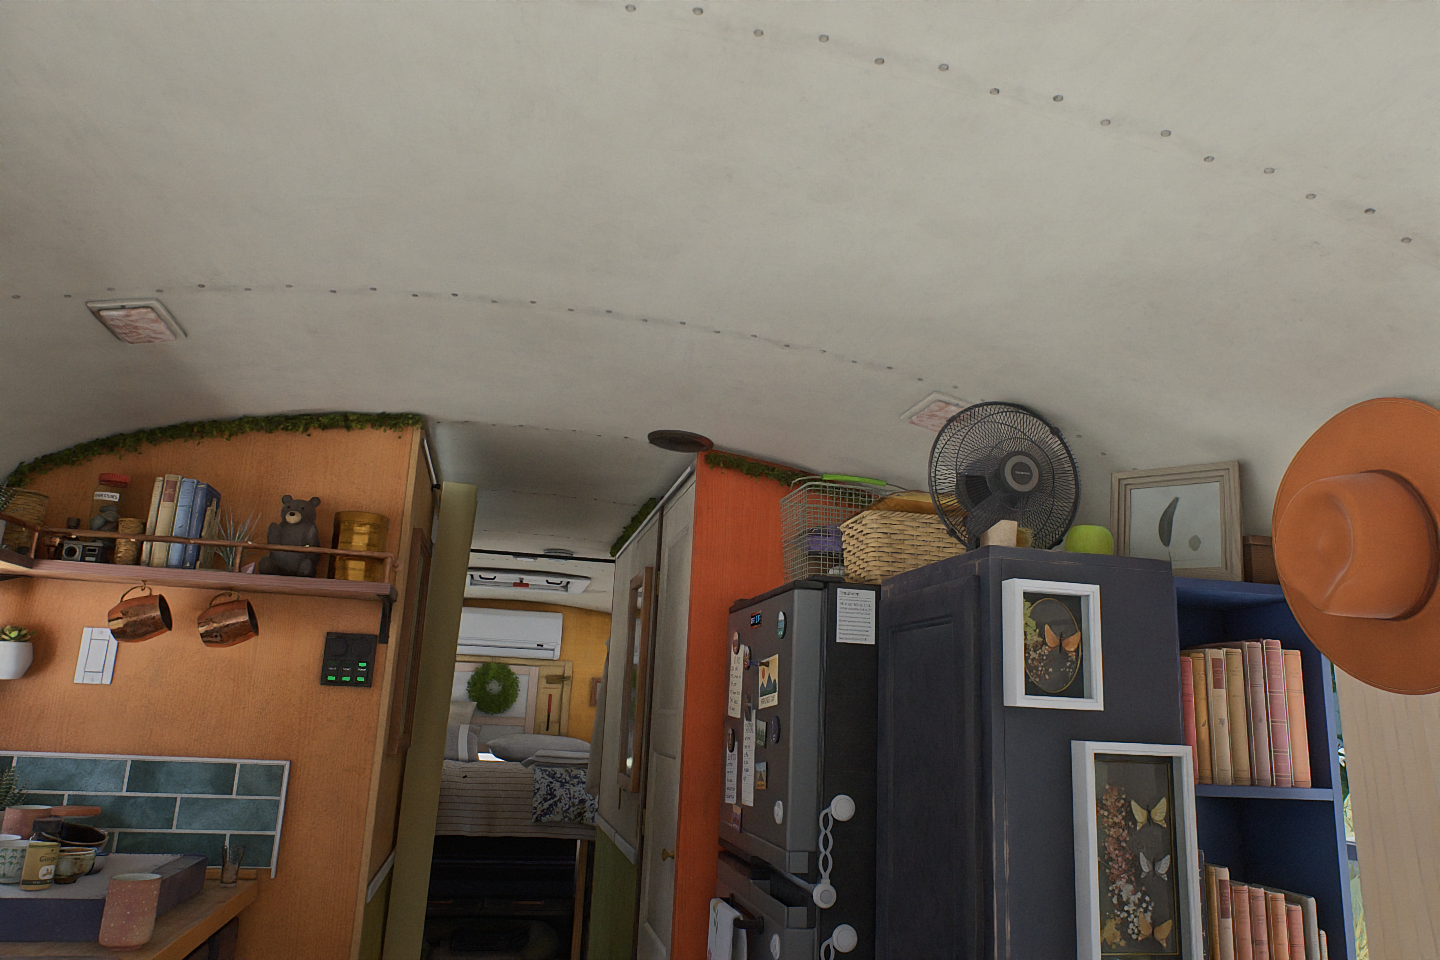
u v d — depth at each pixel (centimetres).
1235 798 167.9
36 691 207.3
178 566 205.4
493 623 619.9
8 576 207.8
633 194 132.7
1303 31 90.5
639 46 103.2
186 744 211.3
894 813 167.0
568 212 138.3
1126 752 139.5
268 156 123.6
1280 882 157.4
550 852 483.8
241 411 221.1
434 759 275.3
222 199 132.9
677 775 243.2
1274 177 109.9
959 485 183.5
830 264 147.2
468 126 118.2
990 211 127.3
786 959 173.3
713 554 244.9
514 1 97.2
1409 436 132.2
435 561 286.1
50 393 188.5
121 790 205.9
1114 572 149.0
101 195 128.9
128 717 210.0
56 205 129.8
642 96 111.5
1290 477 150.6
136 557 206.0
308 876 211.0
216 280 156.7
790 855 177.2
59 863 160.2
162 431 221.8
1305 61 93.8
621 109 114.1
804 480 252.1
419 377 208.2
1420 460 130.8
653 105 113.0
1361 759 142.6
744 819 207.5
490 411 232.7
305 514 214.7
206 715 213.2
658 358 192.7
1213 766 148.0
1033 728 141.0
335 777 216.2
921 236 135.8
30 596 210.7
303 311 171.3
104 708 209.3
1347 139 102.1
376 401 223.4
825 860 178.3
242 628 205.8
